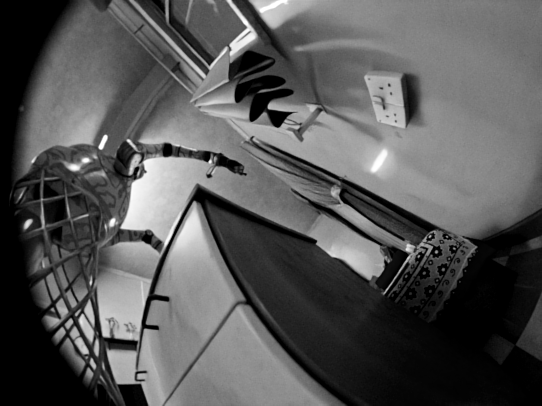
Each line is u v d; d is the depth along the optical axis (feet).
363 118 1.668
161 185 5.890
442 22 0.449
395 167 2.116
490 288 0.922
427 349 0.508
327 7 0.720
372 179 3.037
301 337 0.341
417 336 0.654
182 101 5.365
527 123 0.463
